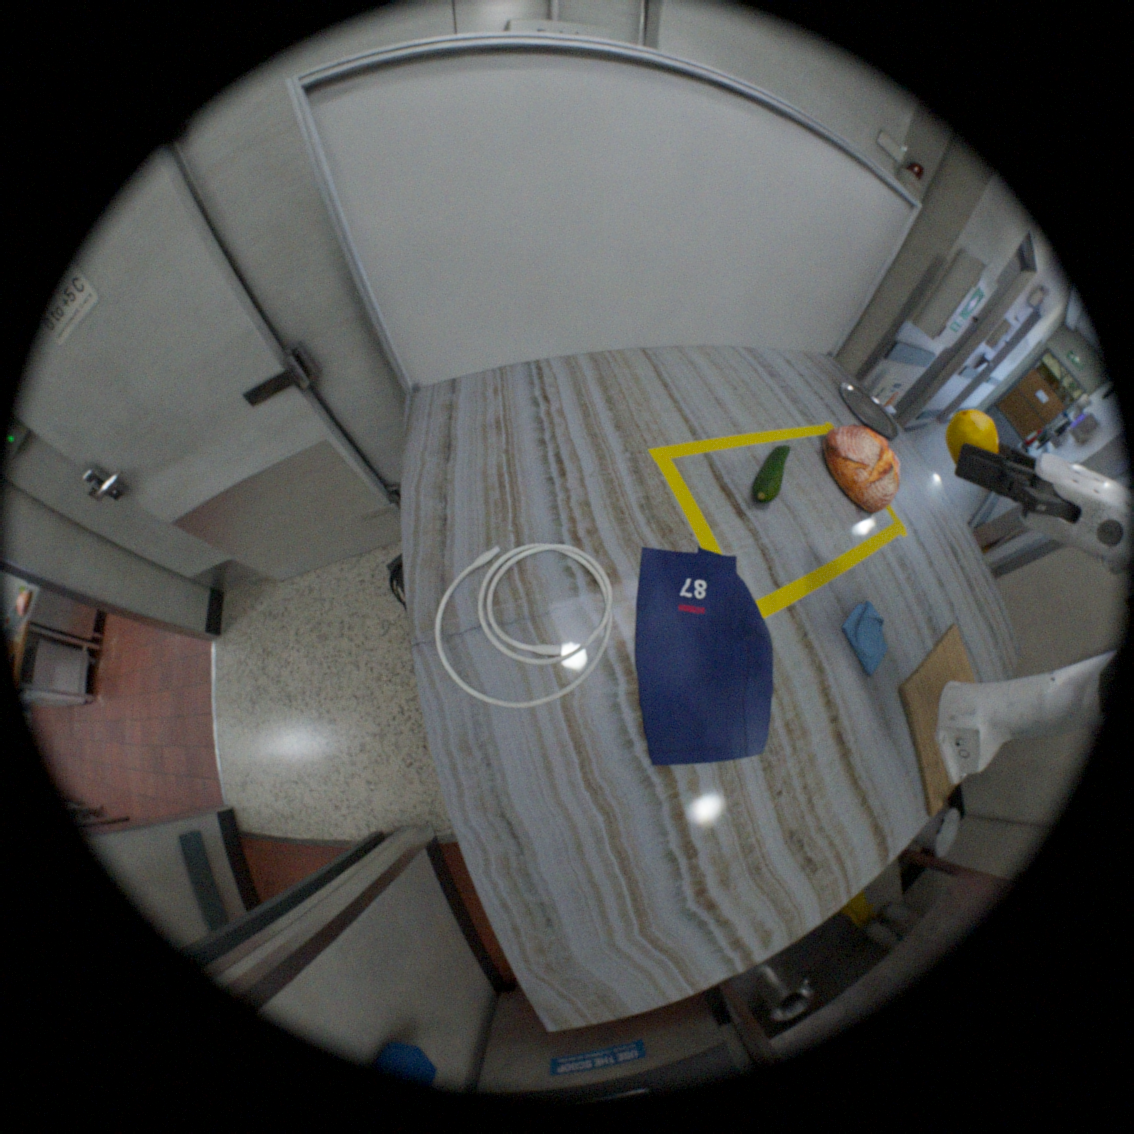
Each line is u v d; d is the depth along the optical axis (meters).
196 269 0.221
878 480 0.435
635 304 0.594
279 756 0.919
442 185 0.281
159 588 0.796
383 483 1.140
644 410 0.595
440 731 0.338
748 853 0.251
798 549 0.456
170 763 0.718
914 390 1.502
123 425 0.315
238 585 1.267
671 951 0.183
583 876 0.252
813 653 0.376
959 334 0.622
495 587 0.428
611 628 0.403
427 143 0.210
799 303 0.621
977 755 0.183
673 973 0.161
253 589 1.297
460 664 0.379
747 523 0.478
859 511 0.496
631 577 0.436
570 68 0.136
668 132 0.242
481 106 0.177
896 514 0.497
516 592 0.425
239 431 0.589
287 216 0.281
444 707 0.352
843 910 0.445
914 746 0.278
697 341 0.725
